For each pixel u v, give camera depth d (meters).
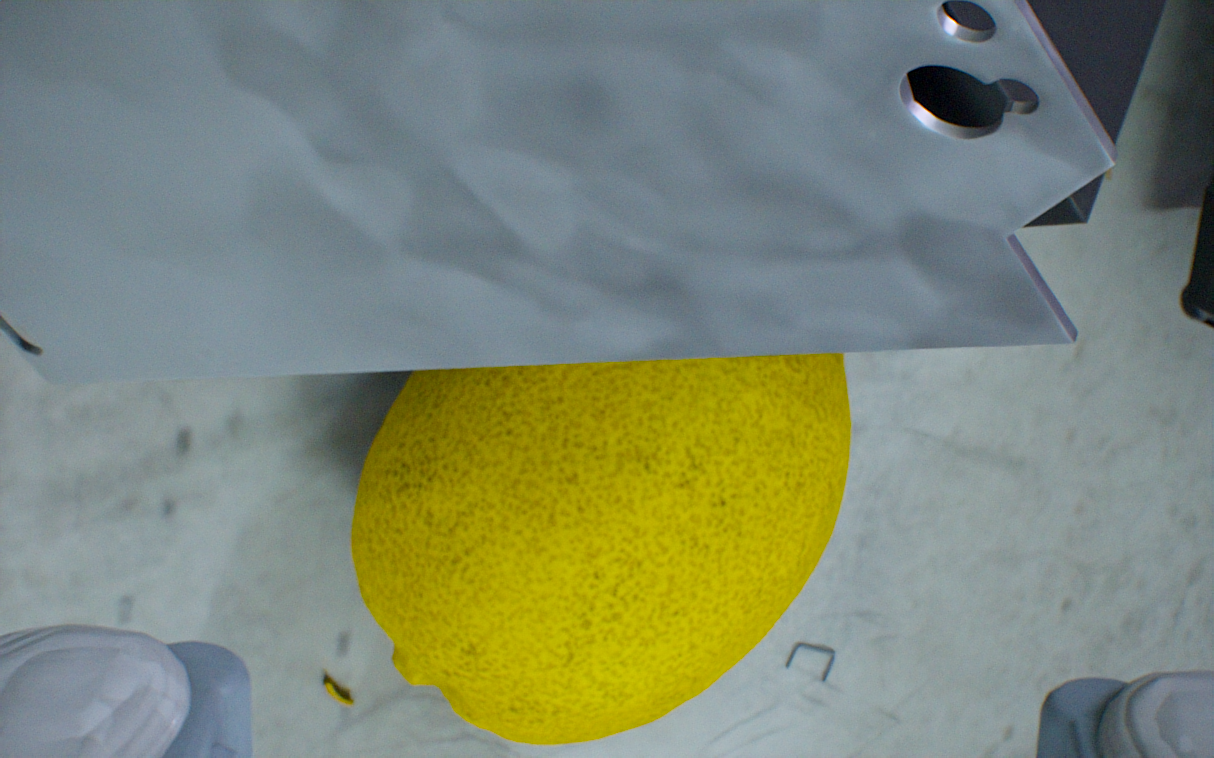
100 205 0.388
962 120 0.328
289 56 0.343
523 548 0.461
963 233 0.320
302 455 0.509
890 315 0.338
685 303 0.353
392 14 0.328
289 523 0.512
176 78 0.356
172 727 0.100
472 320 0.375
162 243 0.390
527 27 0.320
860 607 0.586
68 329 0.421
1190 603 0.636
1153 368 0.607
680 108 0.322
